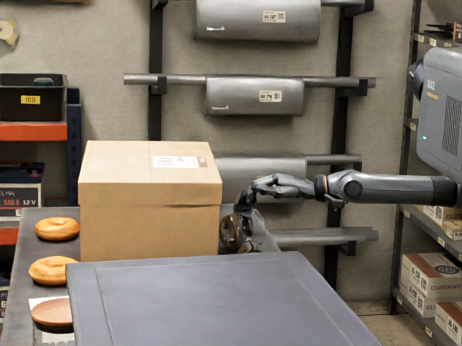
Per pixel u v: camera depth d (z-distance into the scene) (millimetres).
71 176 3265
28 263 1936
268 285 1220
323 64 3873
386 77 3960
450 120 1709
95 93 3659
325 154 3877
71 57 3600
